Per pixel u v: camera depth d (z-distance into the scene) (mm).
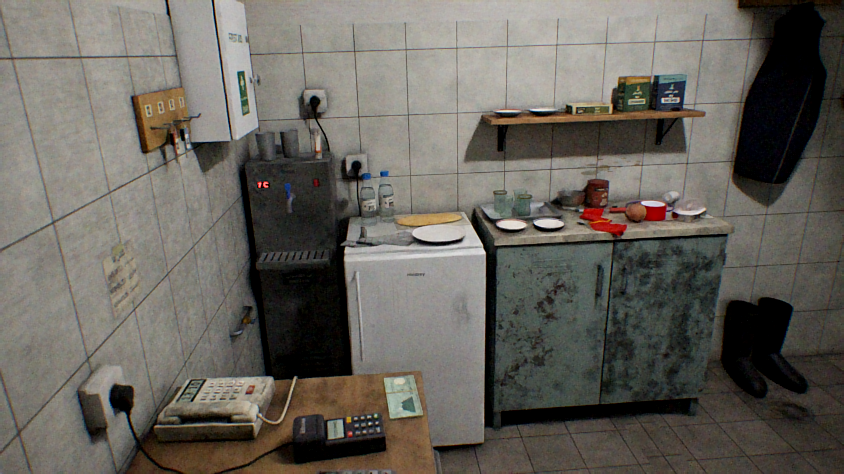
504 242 2002
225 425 1107
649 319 2161
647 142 2360
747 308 2596
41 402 837
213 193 1745
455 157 2321
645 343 2195
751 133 2291
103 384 950
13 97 808
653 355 2216
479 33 2171
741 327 2517
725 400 2443
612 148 2357
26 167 830
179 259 1428
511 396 2229
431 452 1071
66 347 909
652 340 2193
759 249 2560
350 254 1939
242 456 1076
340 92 2204
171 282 1367
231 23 1559
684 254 2082
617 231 2004
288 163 2046
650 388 2265
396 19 2140
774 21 2237
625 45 2225
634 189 2423
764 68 2268
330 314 2253
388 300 1935
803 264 2602
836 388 2502
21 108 825
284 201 2090
